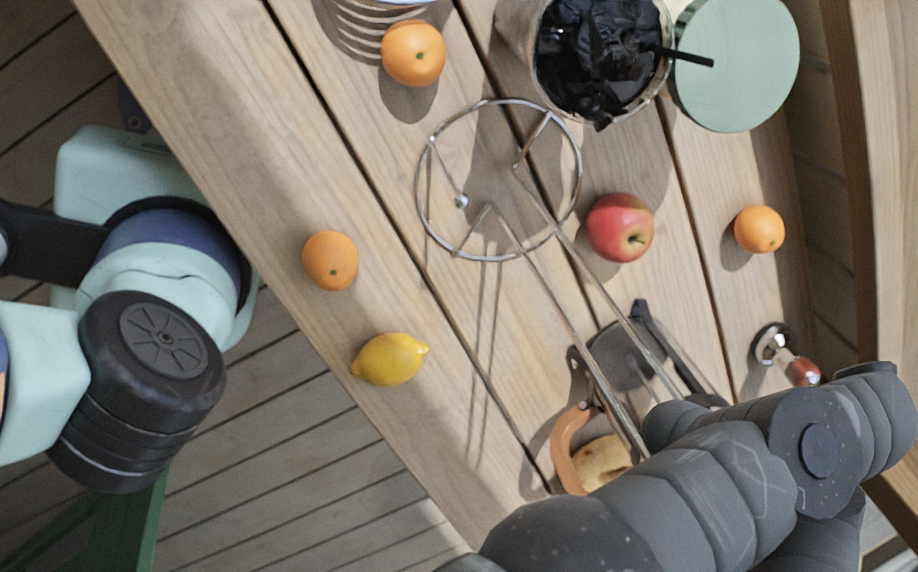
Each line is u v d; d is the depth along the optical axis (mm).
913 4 426
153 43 453
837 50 463
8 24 1115
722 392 760
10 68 1159
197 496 1838
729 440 71
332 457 1847
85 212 576
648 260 638
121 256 500
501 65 514
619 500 66
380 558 2124
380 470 1907
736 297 687
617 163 577
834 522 84
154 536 1438
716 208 622
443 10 483
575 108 393
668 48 369
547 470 769
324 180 536
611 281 643
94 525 1603
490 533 68
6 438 353
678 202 610
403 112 520
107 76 1228
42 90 1198
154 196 582
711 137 581
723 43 386
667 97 445
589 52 373
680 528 64
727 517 65
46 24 1135
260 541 1982
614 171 581
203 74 473
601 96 376
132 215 580
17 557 1761
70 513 1719
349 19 474
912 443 82
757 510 67
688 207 624
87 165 555
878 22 430
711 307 707
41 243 574
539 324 654
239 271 624
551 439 660
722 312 694
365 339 624
